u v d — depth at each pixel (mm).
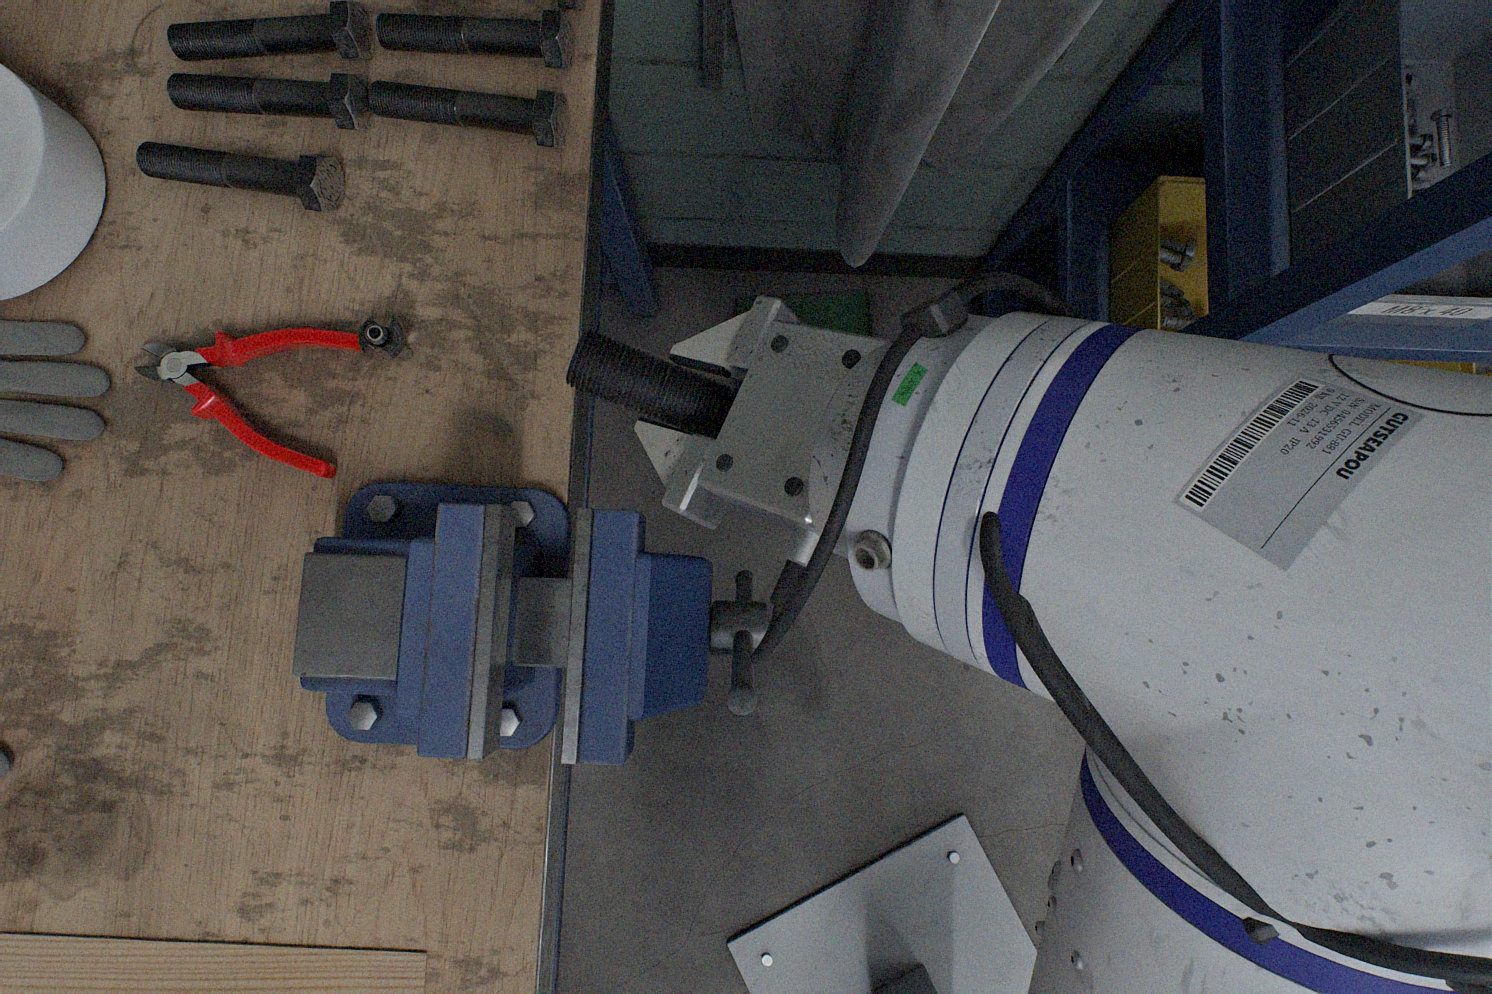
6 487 565
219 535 561
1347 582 146
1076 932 210
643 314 1496
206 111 589
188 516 563
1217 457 163
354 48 577
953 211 1256
